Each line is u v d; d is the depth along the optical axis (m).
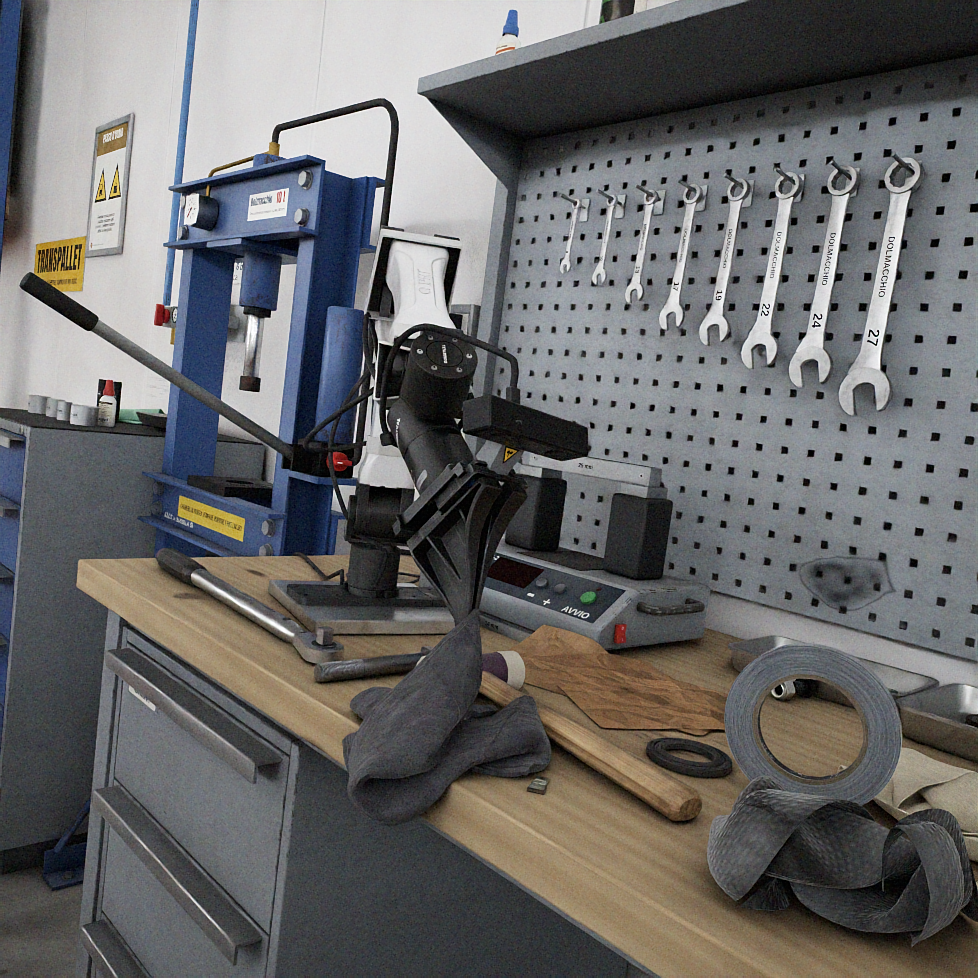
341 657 0.911
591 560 1.280
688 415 1.329
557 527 1.330
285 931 0.908
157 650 1.138
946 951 0.515
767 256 1.243
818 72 1.170
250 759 0.898
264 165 1.677
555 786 0.678
